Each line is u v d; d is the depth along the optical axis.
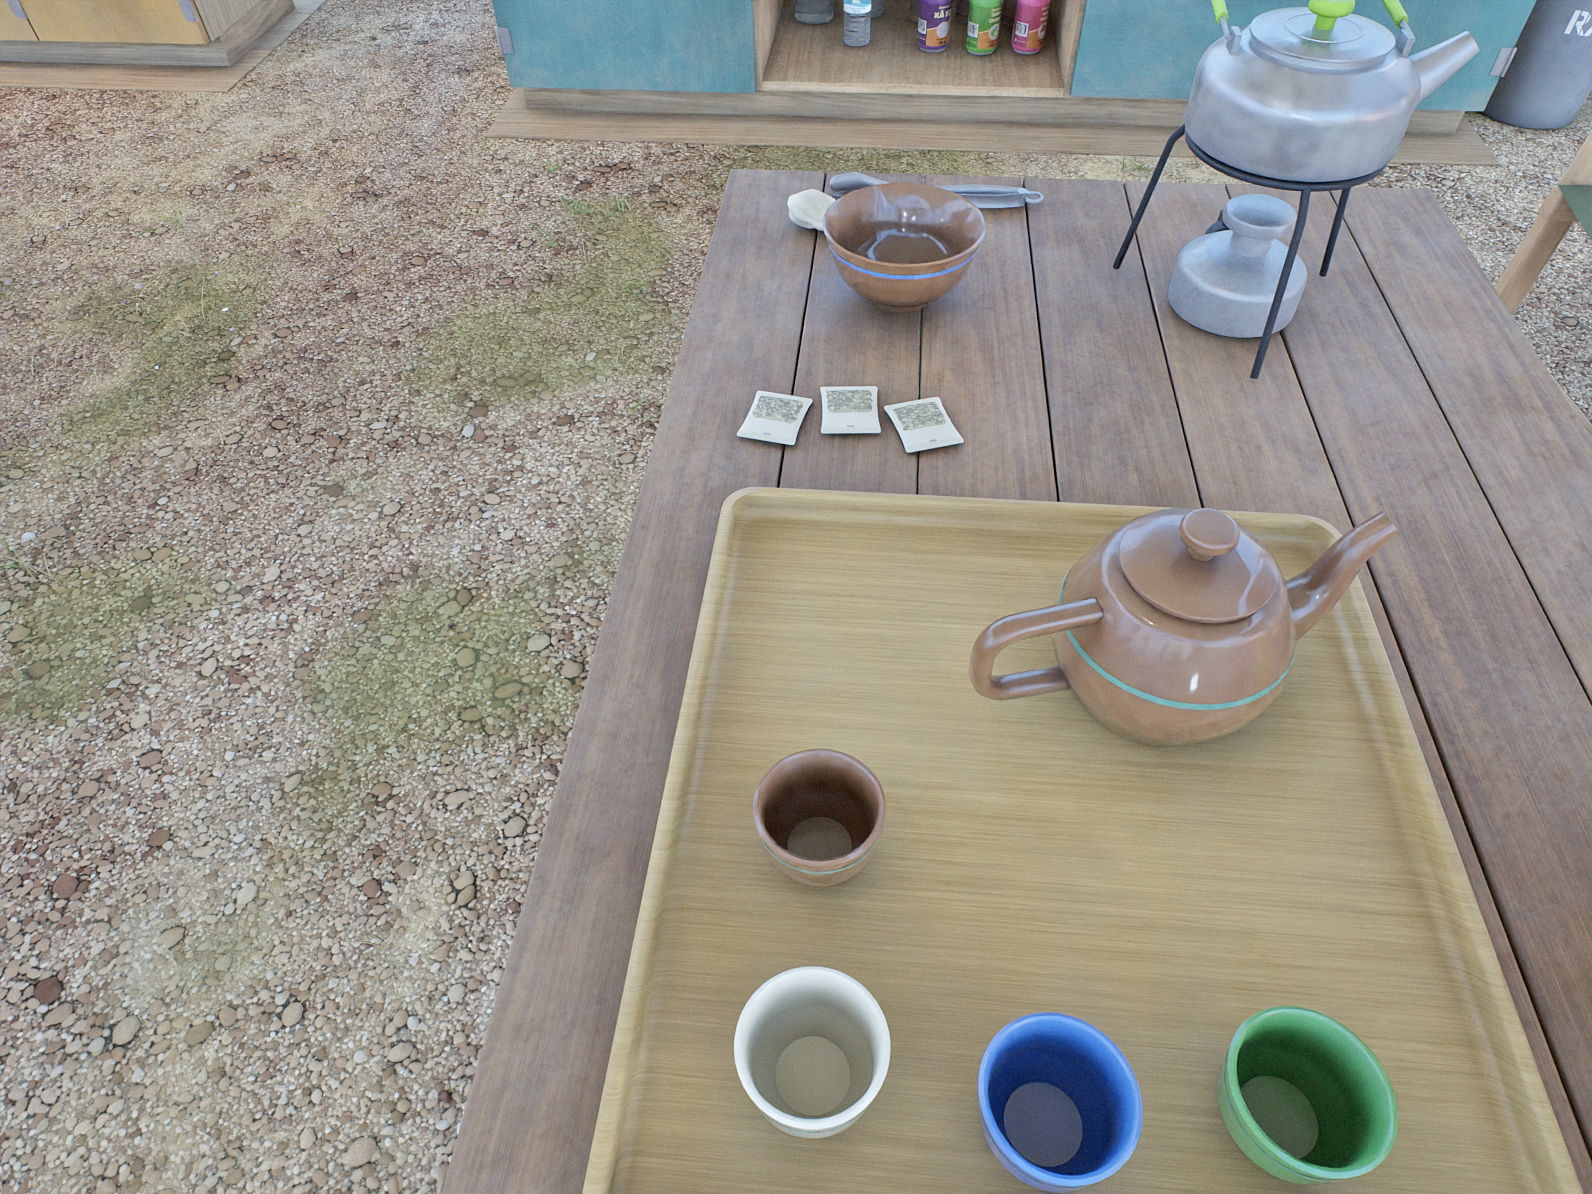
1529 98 2.120
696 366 0.778
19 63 2.486
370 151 2.162
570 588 1.334
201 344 1.706
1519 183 2.008
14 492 1.470
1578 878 0.496
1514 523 0.655
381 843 1.095
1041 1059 0.423
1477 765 0.538
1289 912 0.479
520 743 1.176
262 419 1.573
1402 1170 0.407
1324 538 0.623
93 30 2.361
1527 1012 0.455
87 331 1.736
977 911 0.481
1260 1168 0.408
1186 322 0.808
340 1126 0.911
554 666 1.249
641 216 1.967
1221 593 0.473
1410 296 0.827
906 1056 0.438
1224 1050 0.438
